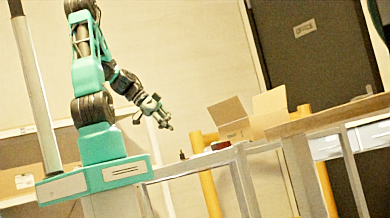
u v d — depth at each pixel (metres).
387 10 1.271
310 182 1.721
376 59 4.959
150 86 5.533
